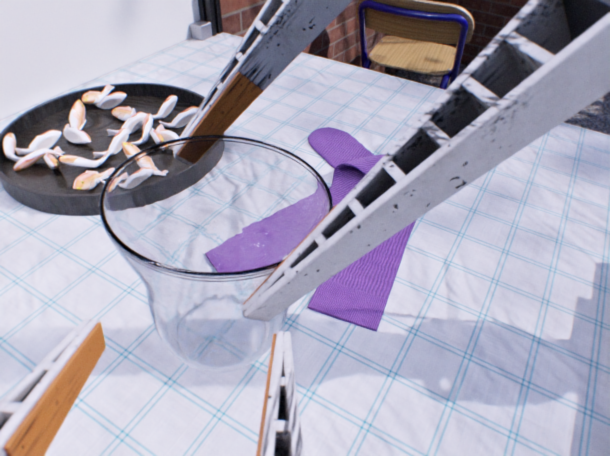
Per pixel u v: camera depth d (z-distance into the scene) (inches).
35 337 17.77
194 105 32.27
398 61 83.75
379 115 32.93
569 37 4.48
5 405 3.71
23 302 19.04
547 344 18.50
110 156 27.00
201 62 39.06
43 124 29.58
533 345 18.45
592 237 23.70
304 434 15.38
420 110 33.81
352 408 16.15
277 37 6.65
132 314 18.84
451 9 69.60
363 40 81.76
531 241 23.27
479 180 27.23
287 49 6.87
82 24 33.18
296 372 17.15
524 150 30.11
